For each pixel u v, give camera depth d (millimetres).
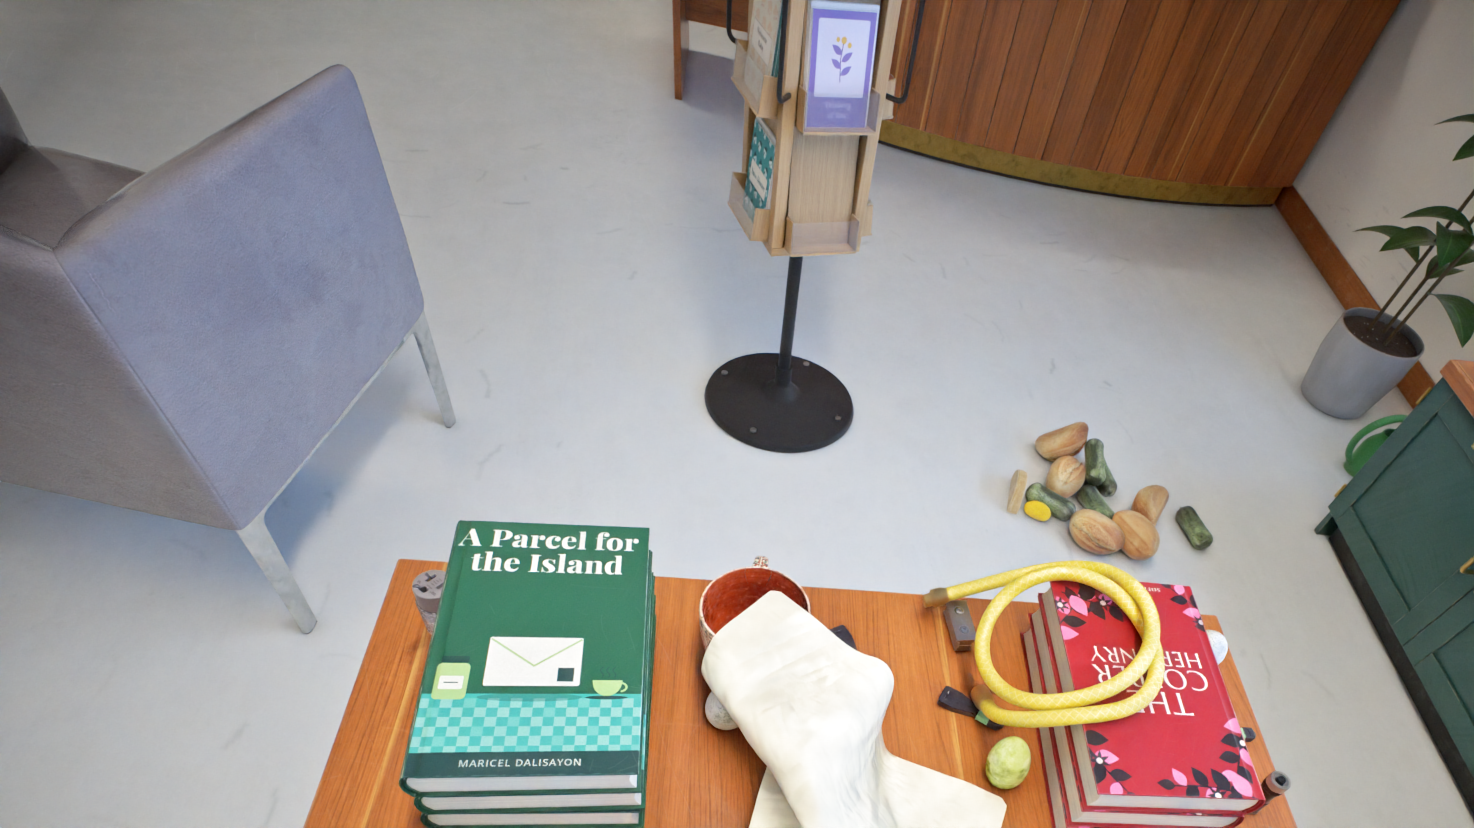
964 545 2038
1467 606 1817
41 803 1328
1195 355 2757
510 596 648
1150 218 3297
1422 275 2811
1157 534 2057
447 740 570
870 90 1573
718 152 2964
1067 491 2168
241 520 1321
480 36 3118
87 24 2618
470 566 657
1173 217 3340
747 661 699
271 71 2692
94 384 1105
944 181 3157
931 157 3245
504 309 2241
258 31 2811
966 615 863
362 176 1443
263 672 1517
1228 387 2679
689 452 2051
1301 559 2244
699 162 2897
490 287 2284
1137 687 748
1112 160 3180
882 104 1585
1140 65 2927
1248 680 1951
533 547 680
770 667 700
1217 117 3107
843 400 2238
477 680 601
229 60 2676
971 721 811
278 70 2704
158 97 2485
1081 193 3314
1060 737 770
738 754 744
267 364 1299
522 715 591
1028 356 2570
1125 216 3267
